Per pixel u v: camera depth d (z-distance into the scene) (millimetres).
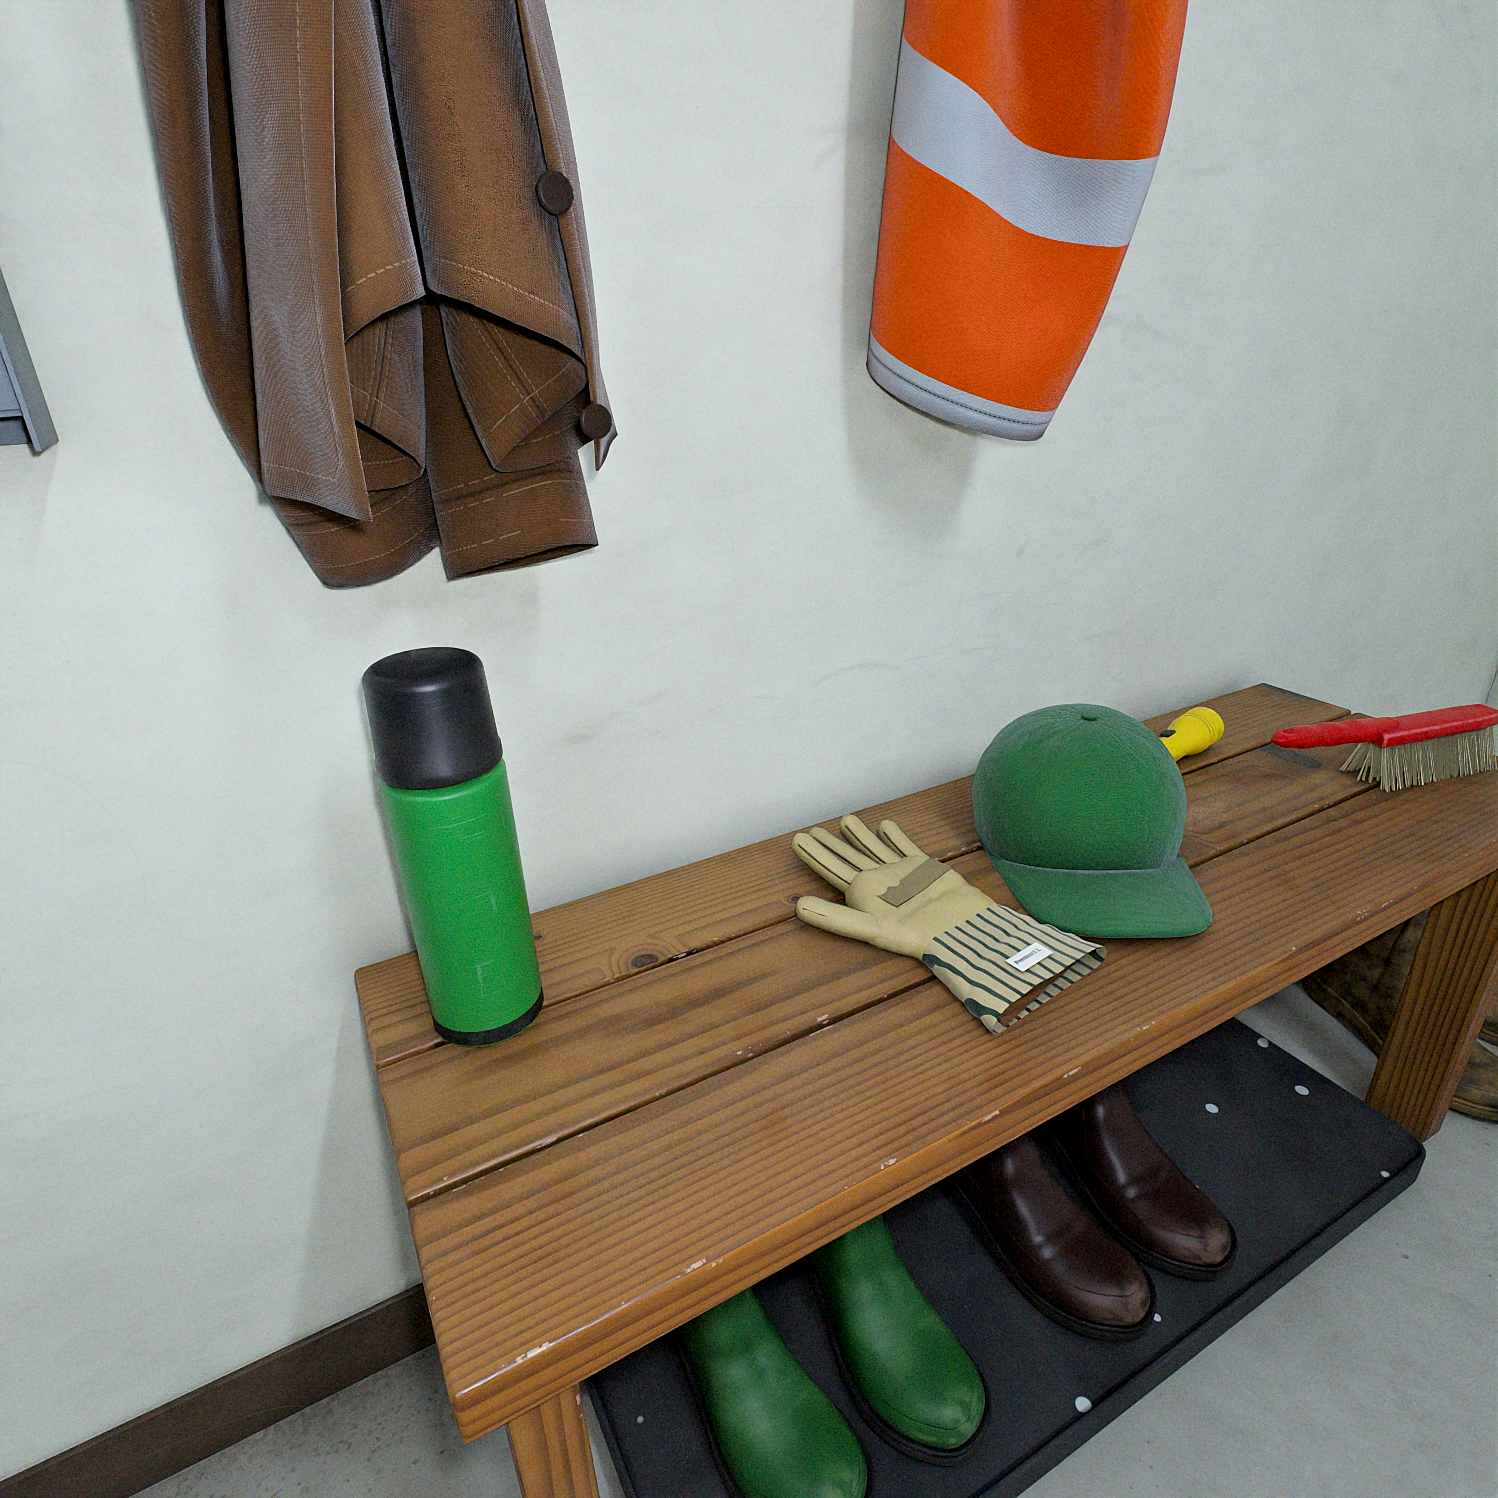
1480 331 1152
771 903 743
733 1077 570
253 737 609
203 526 552
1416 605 1324
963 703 932
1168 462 954
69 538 522
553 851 755
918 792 913
